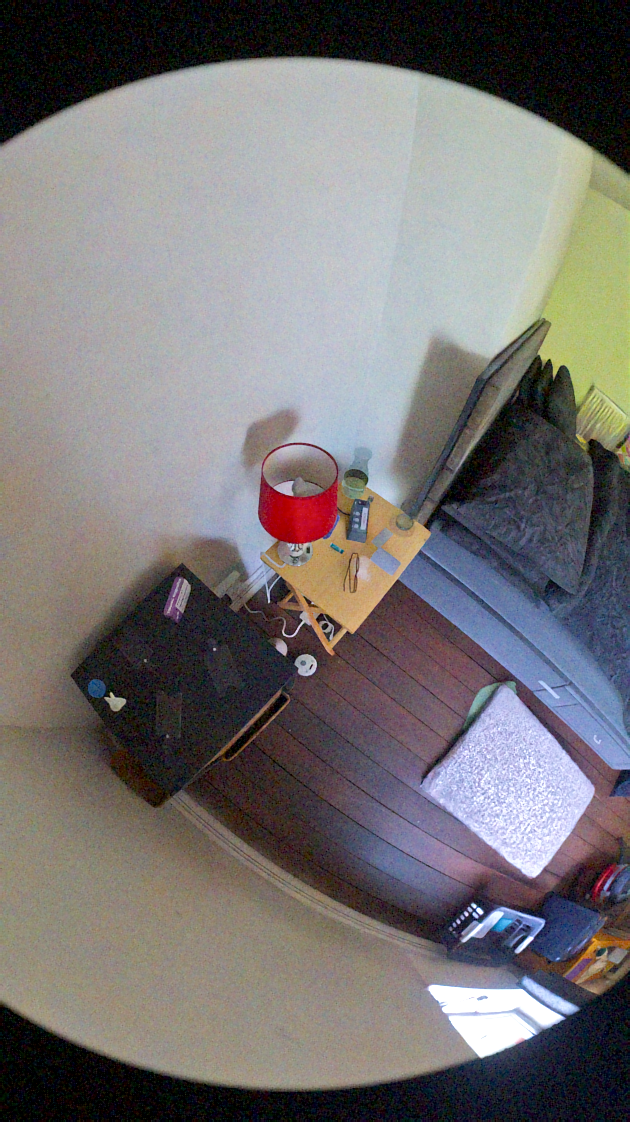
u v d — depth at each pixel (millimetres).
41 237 132
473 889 925
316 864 1055
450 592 1298
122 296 293
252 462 868
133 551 713
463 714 1344
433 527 1117
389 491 1420
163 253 275
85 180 94
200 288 371
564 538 710
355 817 1155
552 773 1135
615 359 1175
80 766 776
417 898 939
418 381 897
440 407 917
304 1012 211
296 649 1472
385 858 1058
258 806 1174
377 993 328
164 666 685
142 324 355
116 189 135
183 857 736
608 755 1038
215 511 889
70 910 258
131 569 747
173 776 584
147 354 405
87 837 515
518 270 396
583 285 929
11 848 289
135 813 787
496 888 903
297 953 489
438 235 443
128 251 238
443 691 1393
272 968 380
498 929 729
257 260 387
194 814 1045
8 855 267
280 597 1573
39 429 344
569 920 463
